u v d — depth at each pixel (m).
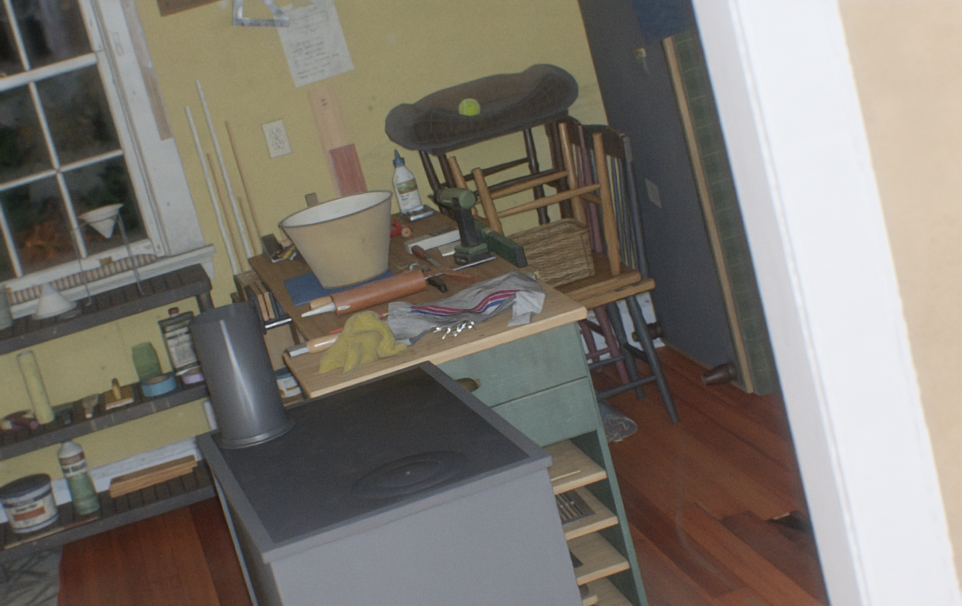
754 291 5.726
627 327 6.599
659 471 5.418
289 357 4.386
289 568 3.139
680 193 5.843
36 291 6.089
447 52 6.314
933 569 2.358
